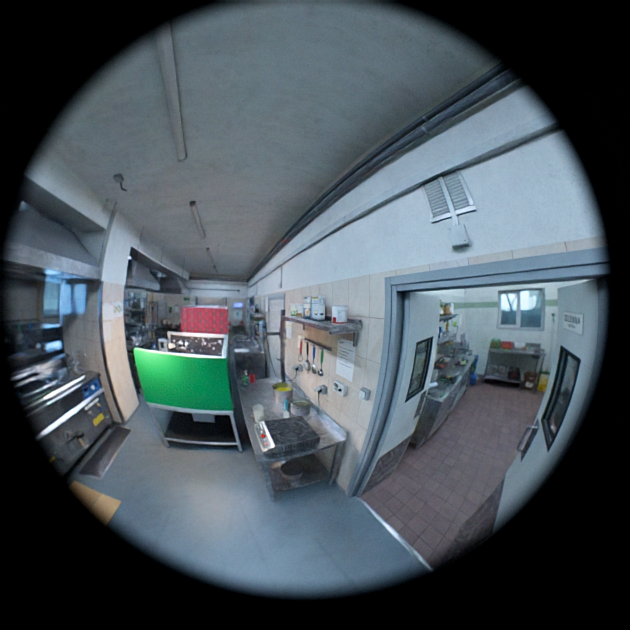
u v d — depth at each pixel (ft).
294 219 7.755
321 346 4.976
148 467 1.835
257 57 0.705
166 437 3.315
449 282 1.794
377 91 1.285
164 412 5.396
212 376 4.535
